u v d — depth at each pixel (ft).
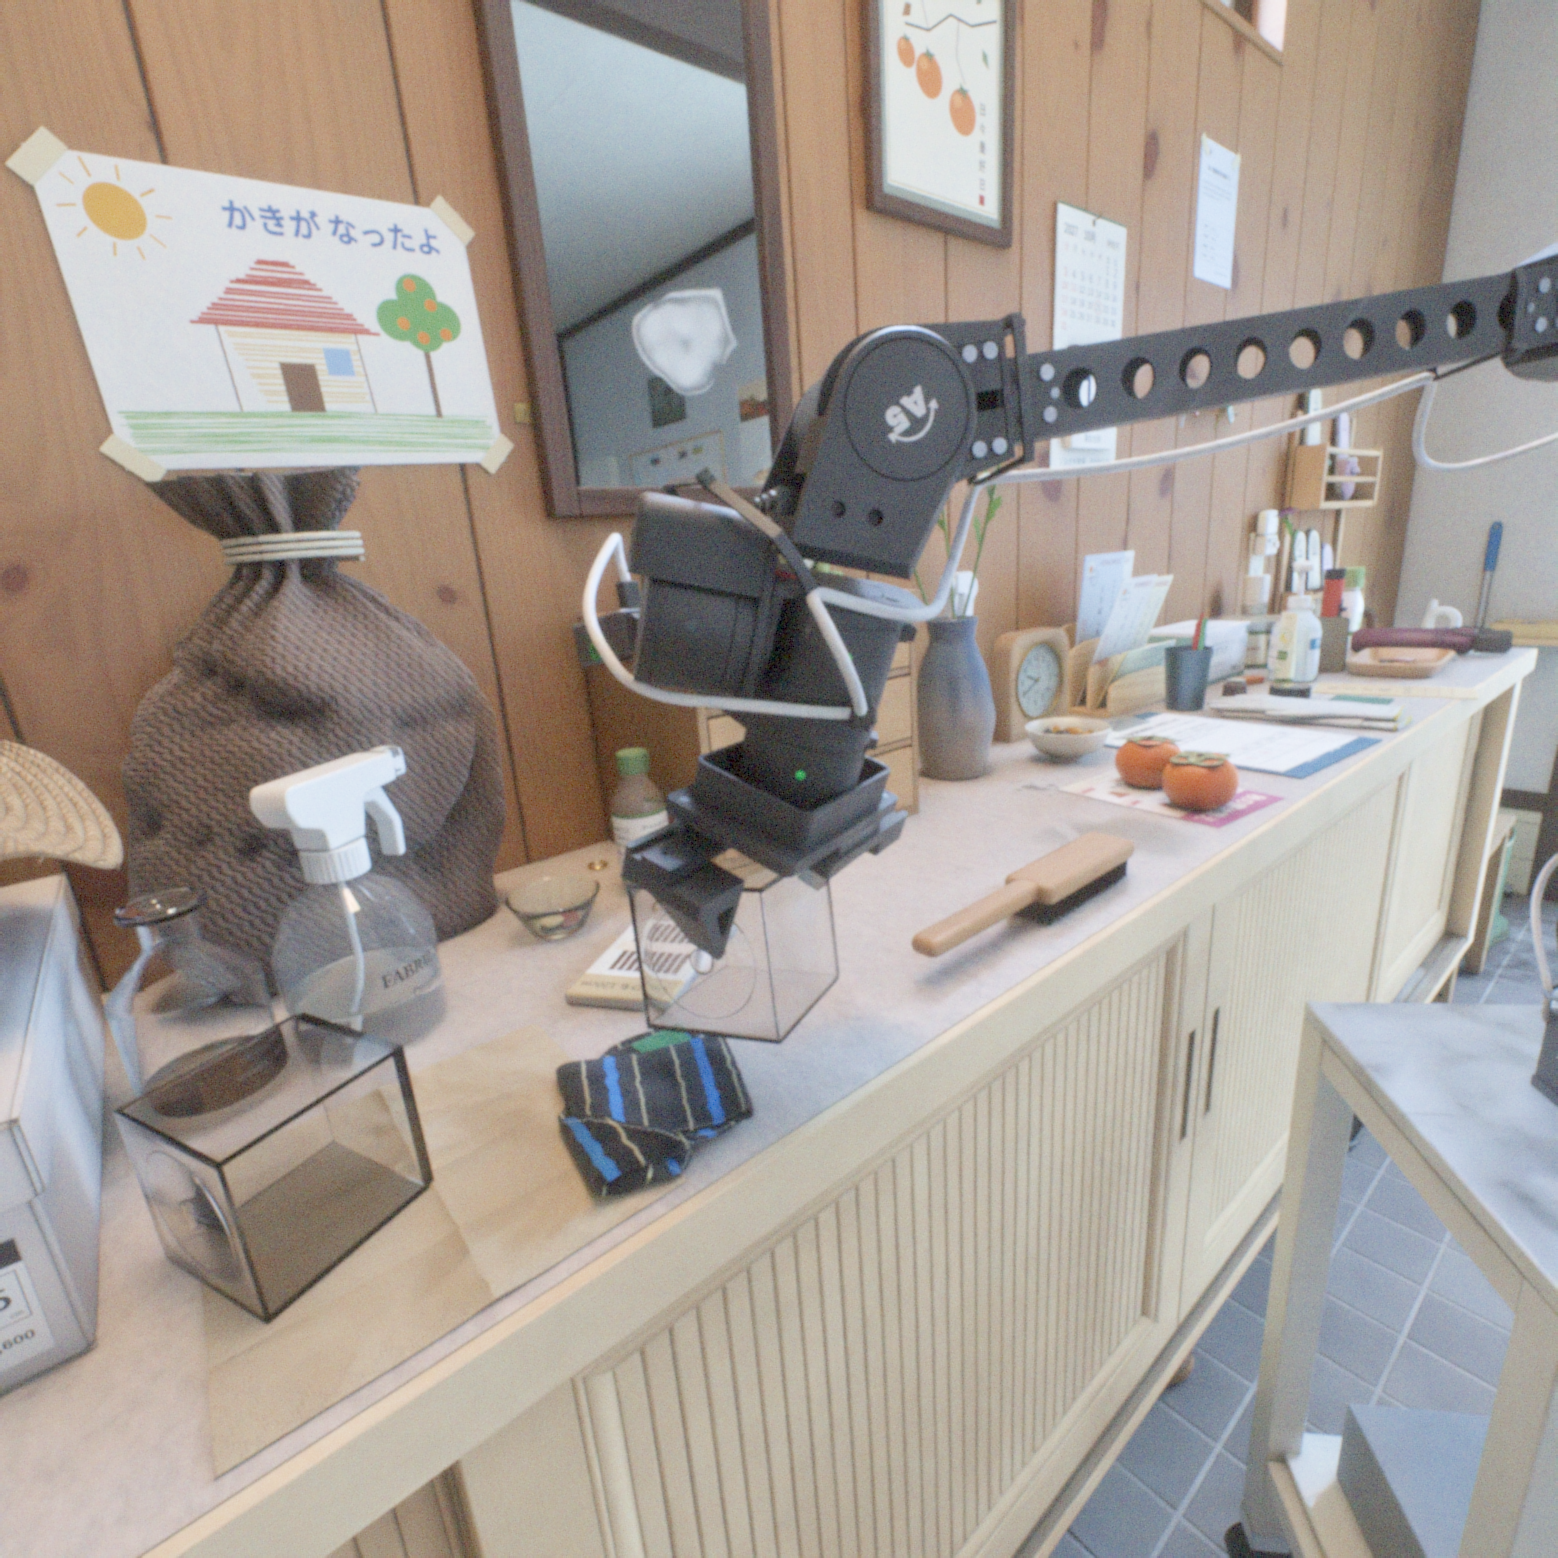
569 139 2.255
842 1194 1.540
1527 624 7.280
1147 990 2.336
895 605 1.063
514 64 2.107
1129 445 4.481
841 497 0.960
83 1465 0.873
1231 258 4.855
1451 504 7.815
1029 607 4.128
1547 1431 1.520
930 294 3.303
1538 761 7.760
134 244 1.743
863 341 0.926
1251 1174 3.322
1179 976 2.410
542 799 2.579
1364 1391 3.614
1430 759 4.523
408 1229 1.153
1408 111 6.270
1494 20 6.873
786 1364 1.535
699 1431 1.408
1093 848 2.081
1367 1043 2.191
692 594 1.006
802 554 0.989
